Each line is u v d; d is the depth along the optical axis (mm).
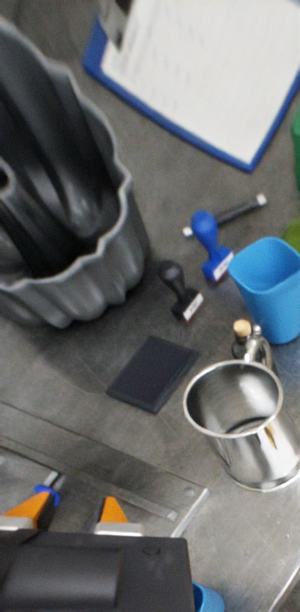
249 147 600
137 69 640
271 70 613
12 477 496
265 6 626
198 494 473
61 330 577
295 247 494
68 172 589
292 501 472
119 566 137
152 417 524
